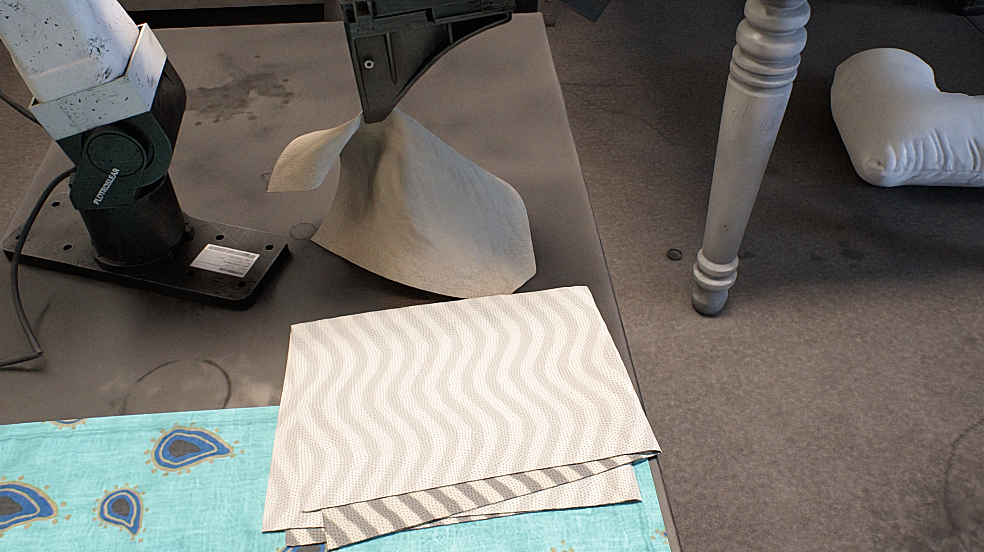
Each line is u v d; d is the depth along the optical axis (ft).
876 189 5.692
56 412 1.700
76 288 1.958
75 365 1.789
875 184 5.601
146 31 1.752
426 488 1.543
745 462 4.140
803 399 4.417
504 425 1.643
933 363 4.588
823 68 6.840
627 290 5.013
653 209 5.560
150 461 1.607
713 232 4.427
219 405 1.708
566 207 2.158
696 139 6.136
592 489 1.548
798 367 4.574
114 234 1.867
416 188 1.864
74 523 1.516
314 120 2.458
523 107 2.499
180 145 2.371
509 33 2.828
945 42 7.120
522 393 1.699
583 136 6.178
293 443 1.621
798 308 4.894
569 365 1.754
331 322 1.828
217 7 7.043
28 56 1.579
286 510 1.517
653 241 5.330
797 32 3.635
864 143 5.535
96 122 1.665
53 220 2.080
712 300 4.739
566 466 1.580
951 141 5.399
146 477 1.583
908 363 4.589
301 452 1.599
